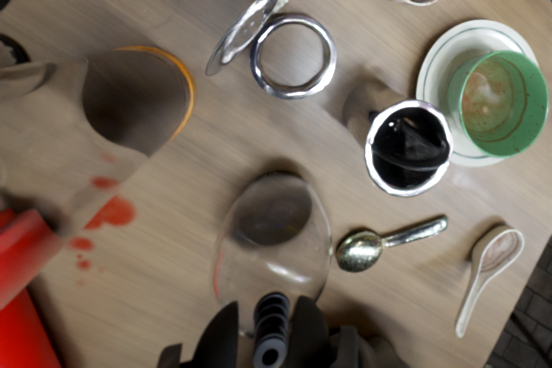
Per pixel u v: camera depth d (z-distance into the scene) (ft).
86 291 0.801
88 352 0.799
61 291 0.787
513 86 1.068
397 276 1.032
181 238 0.863
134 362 0.825
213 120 0.894
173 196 0.861
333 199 0.981
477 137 0.993
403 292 1.037
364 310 0.999
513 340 4.038
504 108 1.077
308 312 0.331
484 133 1.030
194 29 0.887
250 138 0.919
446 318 1.077
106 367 0.808
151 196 0.847
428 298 1.060
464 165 1.035
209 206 0.885
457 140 1.062
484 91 1.102
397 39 1.056
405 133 0.936
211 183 0.888
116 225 0.821
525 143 0.953
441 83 1.082
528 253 1.177
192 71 0.882
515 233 1.121
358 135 0.791
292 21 0.916
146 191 0.844
